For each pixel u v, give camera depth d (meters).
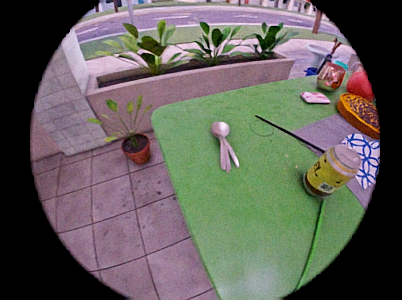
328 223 0.261
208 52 1.263
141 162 1.184
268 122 0.452
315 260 0.219
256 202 0.293
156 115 0.465
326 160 0.247
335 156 0.233
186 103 0.512
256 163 0.355
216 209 0.283
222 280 0.207
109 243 0.826
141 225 0.914
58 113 0.964
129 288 0.674
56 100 0.900
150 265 0.769
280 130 0.435
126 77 1.324
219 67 1.339
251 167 0.348
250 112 0.488
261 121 0.459
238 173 0.336
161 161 1.245
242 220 0.270
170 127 0.430
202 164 0.349
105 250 0.797
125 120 1.282
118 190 1.062
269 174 0.336
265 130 0.433
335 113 0.508
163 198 1.040
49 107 0.902
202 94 1.437
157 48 1.029
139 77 1.320
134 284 0.693
